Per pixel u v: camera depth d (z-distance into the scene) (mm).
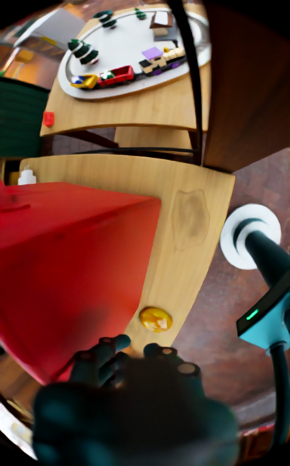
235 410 1833
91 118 367
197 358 1525
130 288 235
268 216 842
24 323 57
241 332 366
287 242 859
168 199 276
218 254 1101
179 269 310
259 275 1016
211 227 263
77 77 263
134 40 203
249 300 1102
